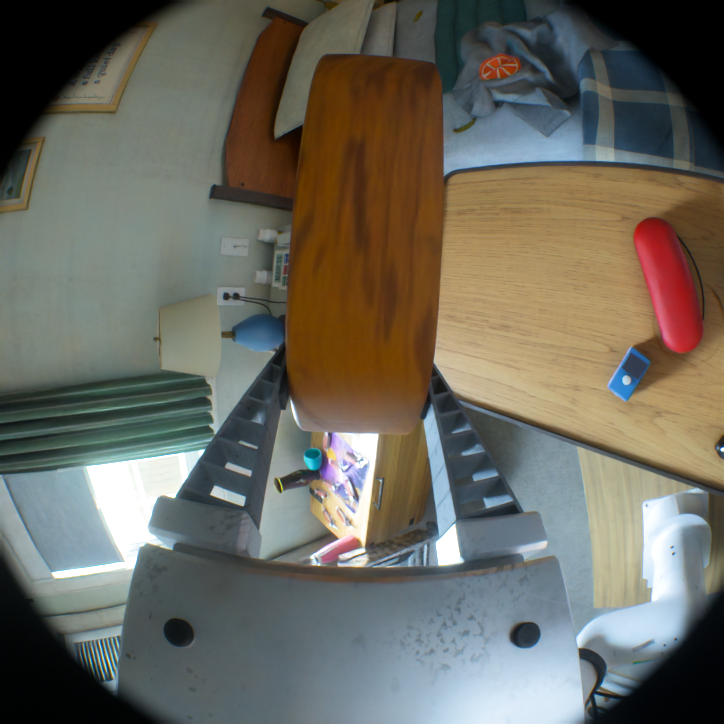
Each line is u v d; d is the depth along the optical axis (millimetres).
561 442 1008
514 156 523
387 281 97
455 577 53
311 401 111
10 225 424
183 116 732
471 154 585
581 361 346
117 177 664
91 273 706
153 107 640
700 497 272
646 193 241
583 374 345
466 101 542
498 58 427
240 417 95
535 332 391
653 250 230
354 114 85
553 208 342
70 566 724
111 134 580
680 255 205
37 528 623
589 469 438
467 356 475
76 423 659
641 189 244
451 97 578
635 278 278
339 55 86
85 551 788
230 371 1165
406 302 99
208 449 84
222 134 861
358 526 1205
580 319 341
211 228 966
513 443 1159
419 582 52
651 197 237
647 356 278
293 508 1555
